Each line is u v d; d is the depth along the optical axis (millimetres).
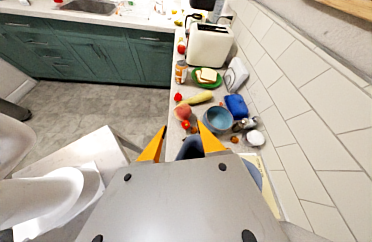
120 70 1392
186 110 388
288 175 307
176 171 79
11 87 1312
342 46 221
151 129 1354
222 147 110
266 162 381
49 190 205
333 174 221
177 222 54
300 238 278
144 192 70
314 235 251
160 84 1613
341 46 223
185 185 68
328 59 236
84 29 983
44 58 1231
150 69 1379
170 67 1344
